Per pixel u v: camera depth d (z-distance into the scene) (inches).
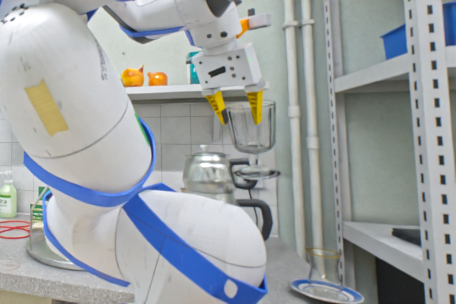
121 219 15.38
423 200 28.15
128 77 47.37
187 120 50.12
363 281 42.27
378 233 37.16
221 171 37.05
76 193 12.55
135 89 45.66
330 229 43.74
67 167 11.86
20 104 10.90
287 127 46.05
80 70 10.50
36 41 10.09
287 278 31.87
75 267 33.49
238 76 26.89
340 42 44.03
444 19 29.51
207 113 49.25
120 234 15.13
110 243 15.32
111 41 55.15
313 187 43.50
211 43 26.26
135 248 14.59
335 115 42.60
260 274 13.06
